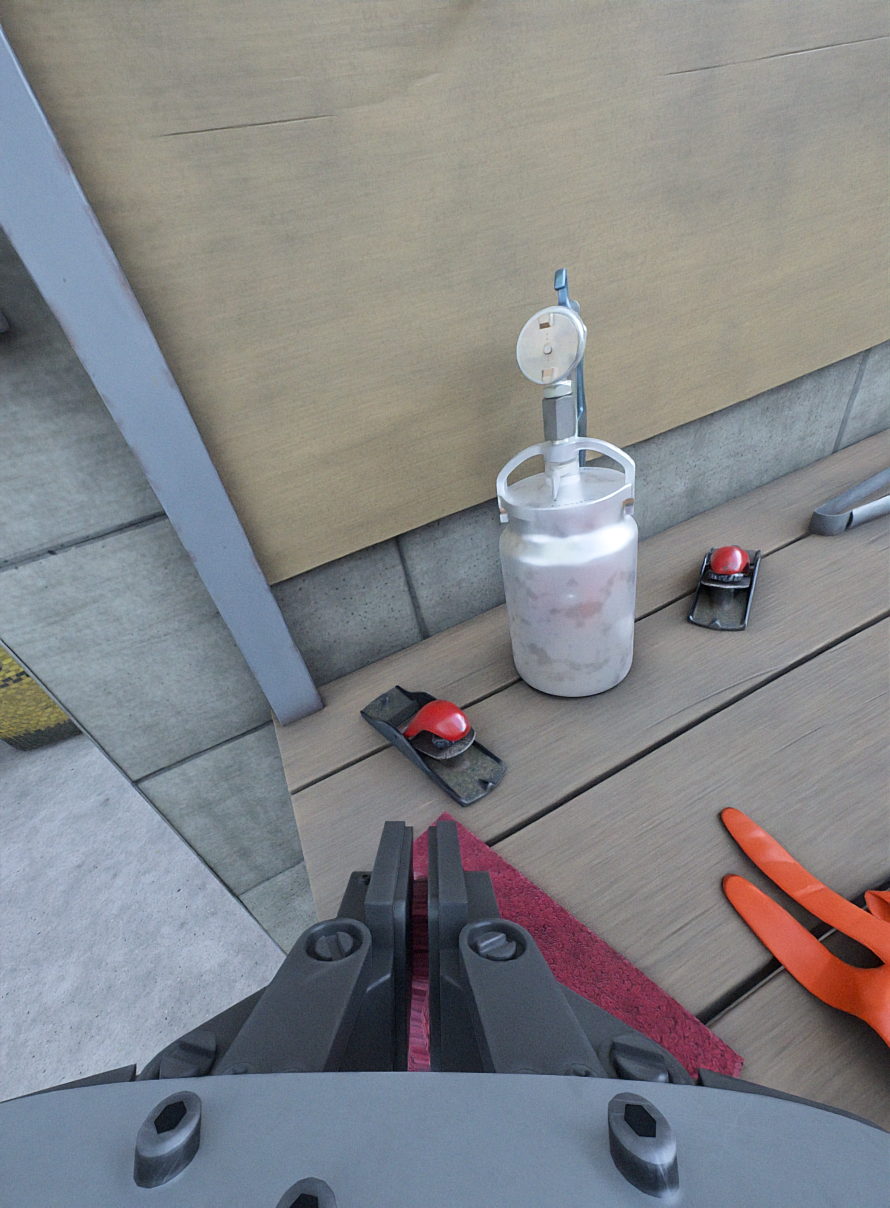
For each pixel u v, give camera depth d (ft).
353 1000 0.205
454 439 1.219
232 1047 0.177
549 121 0.998
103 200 0.794
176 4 0.745
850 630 1.154
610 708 1.117
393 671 1.432
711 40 1.063
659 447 1.599
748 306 1.408
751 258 1.340
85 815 4.891
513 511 0.998
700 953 0.696
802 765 0.896
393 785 1.077
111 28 0.731
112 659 1.184
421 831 0.963
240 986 3.200
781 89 1.171
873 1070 0.582
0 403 0.899
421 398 1.138
